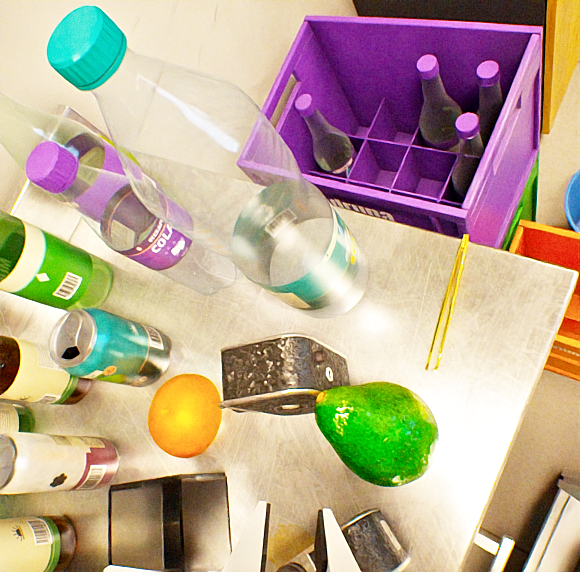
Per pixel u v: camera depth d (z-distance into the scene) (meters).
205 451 0.490
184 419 0.471
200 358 0.525
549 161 1.275
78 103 0.653
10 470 0.413
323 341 0.469
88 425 0.564
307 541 0.423
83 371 0.452
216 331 0.526
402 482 0.358
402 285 0.452
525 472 1.102
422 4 1.002
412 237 0.461
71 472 0.468
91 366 0.450
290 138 0.940
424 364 0.423
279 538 0.434
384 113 1.018
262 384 0.351
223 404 0.363
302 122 0.956
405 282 0.452
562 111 1.297
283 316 0.496
